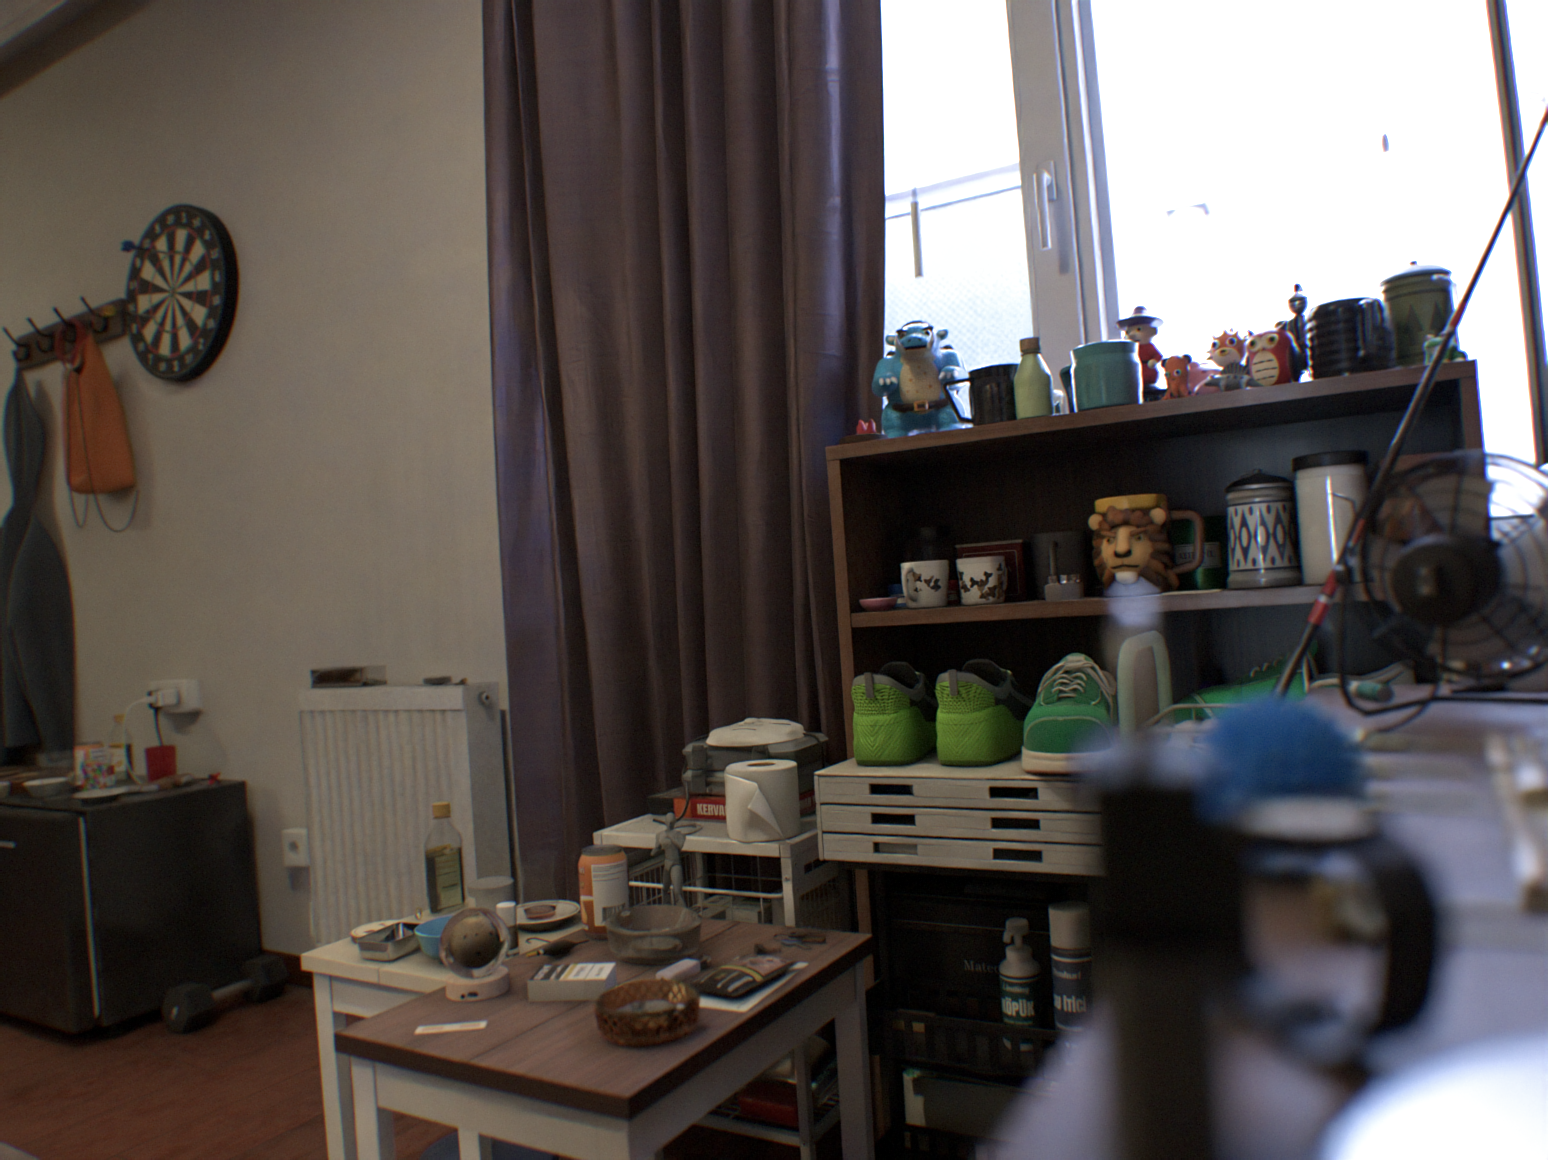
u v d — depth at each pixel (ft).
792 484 5.891
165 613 9.436
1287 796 0.939
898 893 5.212
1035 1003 4.550
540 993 4.014
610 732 6.588
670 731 6.485
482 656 7.556
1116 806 0.640
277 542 8.646
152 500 9.513
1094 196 6.070
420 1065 3.579
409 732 7.301
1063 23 6.033
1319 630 4.897
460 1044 3.622
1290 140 10.304
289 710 8.604
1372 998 0.766
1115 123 11.121
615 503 6.709
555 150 6.753
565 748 6.751
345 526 8.239
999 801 4.326
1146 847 0.634
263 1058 7.102
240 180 8.848
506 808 7.281
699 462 6.143
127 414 9.698
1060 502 5.477
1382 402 4.442
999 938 4.877
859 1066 4.526
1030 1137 0.764
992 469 5.649
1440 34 9.644
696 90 6.173
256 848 8.851
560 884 7.100
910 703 4.833
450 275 7.662
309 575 8.456
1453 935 1.080
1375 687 2.930
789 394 5.899
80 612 10.140
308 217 8.420
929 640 5.834
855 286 5.959
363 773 7.512
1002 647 5.637
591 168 6.766
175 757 8.785
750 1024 3.745
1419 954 0.767
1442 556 2.433
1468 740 2.228
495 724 7.250
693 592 6.255
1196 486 5.154
